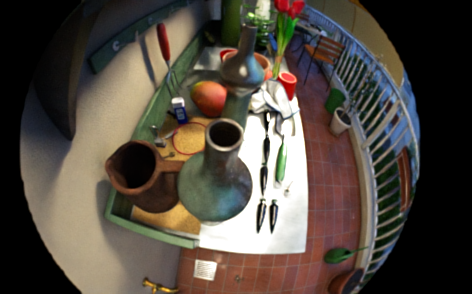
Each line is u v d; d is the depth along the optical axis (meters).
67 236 0.148
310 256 0.964
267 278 0.905
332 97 1.588
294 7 0.372
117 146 0.337
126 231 0.376
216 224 0.355
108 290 0.202
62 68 0.061
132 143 0.284
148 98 0.448
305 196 0.408
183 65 0.624
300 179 0.435
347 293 0.422
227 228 0.372
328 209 1.164
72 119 0.136
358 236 0.965
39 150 0.109
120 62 0.281
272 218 0.365
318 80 2.113
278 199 0.407
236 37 0.772
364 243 0.832
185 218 0.379
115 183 0.240
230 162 0.120
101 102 0.257
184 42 0.616
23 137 0.056
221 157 0.110
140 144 0.286
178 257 0.971
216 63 0.724
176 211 0.388
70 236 0.158
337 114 1.444
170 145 0.487
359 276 0.503
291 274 0.900
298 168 0.452
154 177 0.255
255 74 0.291
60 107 0.104
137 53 0.332
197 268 0.961
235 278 0.920
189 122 0.524
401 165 0.540
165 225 0.368
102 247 0.255
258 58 0.536
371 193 1.080
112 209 0.295
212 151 0.107
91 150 0.248
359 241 0.931
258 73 0.294
